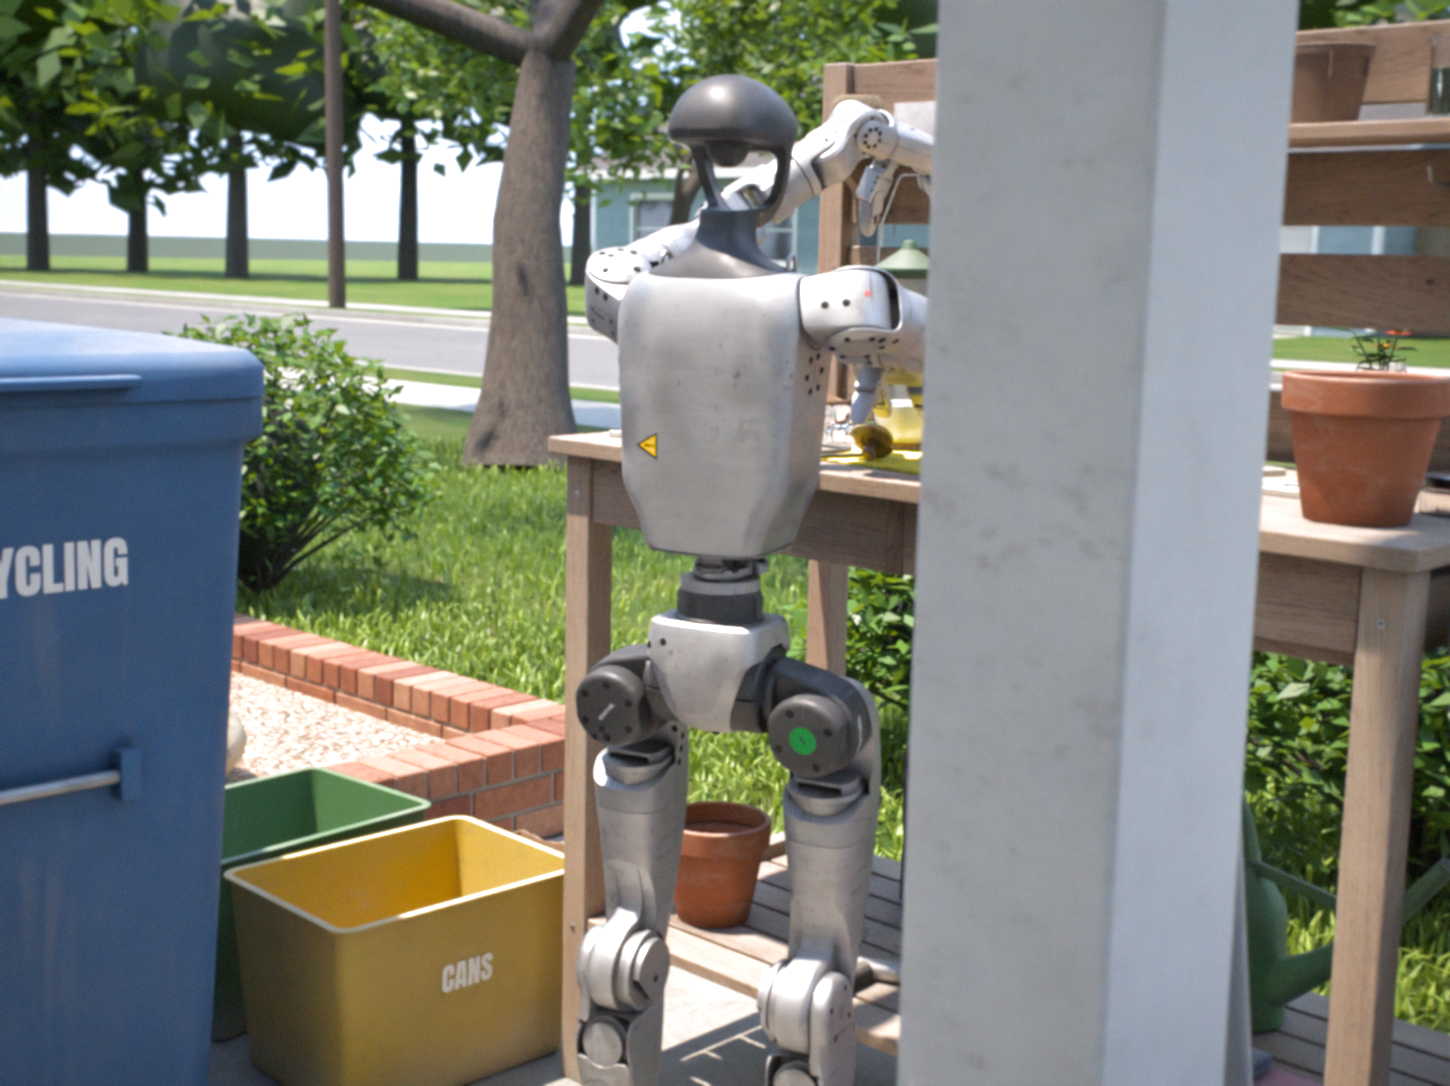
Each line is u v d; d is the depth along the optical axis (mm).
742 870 2483
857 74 2693
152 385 2052
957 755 1042
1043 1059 1021
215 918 2261
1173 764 1010
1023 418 987
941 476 1030
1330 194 2211
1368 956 1729
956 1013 1061
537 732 3655
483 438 9480
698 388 1856
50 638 2042
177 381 2071
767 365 1823
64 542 2034
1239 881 1209
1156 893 1015
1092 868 986
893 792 3897
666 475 1893
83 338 2082
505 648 5143
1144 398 941
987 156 987
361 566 6457
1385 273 2174
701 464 1872
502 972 2561
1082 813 986
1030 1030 1026
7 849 2052
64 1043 2140
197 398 2090
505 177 9763
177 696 2159
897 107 2512
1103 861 980
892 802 3802
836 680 1920
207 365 2097
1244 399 1015
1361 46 2079
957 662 1035
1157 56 913
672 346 1862
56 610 2041
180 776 2180
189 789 2191
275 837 3039
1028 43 962
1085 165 945
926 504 1039
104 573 2071
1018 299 982
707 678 1909
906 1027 1089
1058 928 1005
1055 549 981
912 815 1069
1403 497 1757
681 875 2492
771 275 1834
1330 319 2227
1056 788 997
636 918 2069
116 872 2146
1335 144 2149
